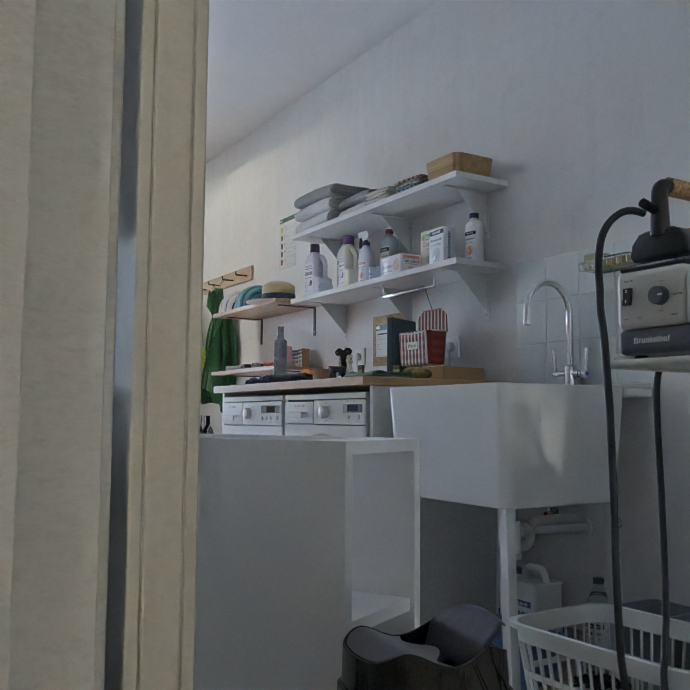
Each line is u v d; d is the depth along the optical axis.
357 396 2.801
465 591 2.875
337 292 3.665
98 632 0.455
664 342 1.267
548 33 2.961
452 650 1.416
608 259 2.561
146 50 0.484
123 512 0.475
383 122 3.871
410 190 3.216
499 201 3.141
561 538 2.783
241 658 1.582
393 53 3.828
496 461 2.214
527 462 2.229
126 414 0.480
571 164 2.832
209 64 4.196
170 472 0.471
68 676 0.437
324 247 4.297
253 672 1.565
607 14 2.729
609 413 1.279
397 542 1.738
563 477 2.298
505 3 3.170
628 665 1.790
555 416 2.285
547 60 2.958
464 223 3.315
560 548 2.785
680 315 1.246
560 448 2.293
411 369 2.958
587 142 2.775
